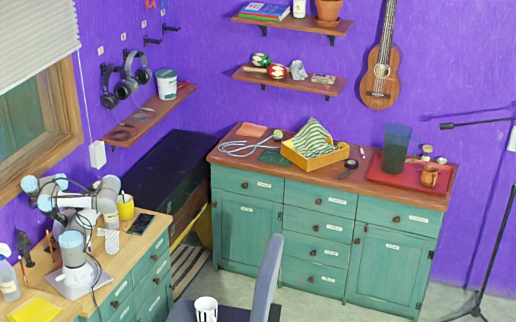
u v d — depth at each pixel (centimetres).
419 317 357.0
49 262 268.1
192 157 344.4
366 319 355.5
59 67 267.7
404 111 327.6
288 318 355.6
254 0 322.7
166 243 301.9
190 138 361.2
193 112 376.6
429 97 318.3
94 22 279.1
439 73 309.3
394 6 290.1
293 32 325.0
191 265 384.0
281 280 368.3
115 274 262.3
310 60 330.5
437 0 289.9
